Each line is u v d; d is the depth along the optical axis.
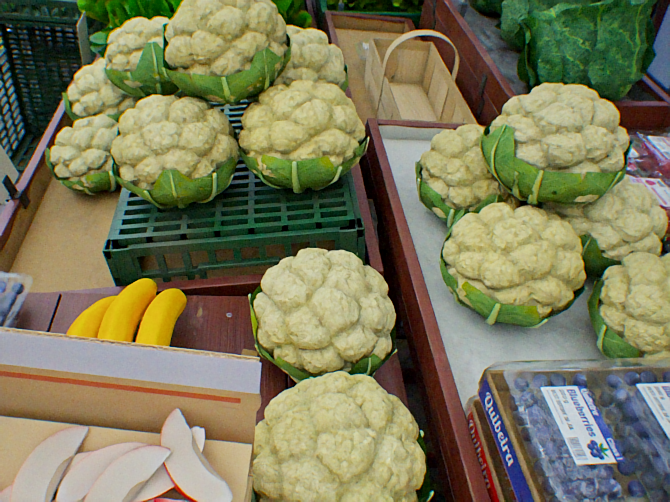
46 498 0.371
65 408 0.425
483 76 1.217
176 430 0.399
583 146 0.665
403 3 1.764
